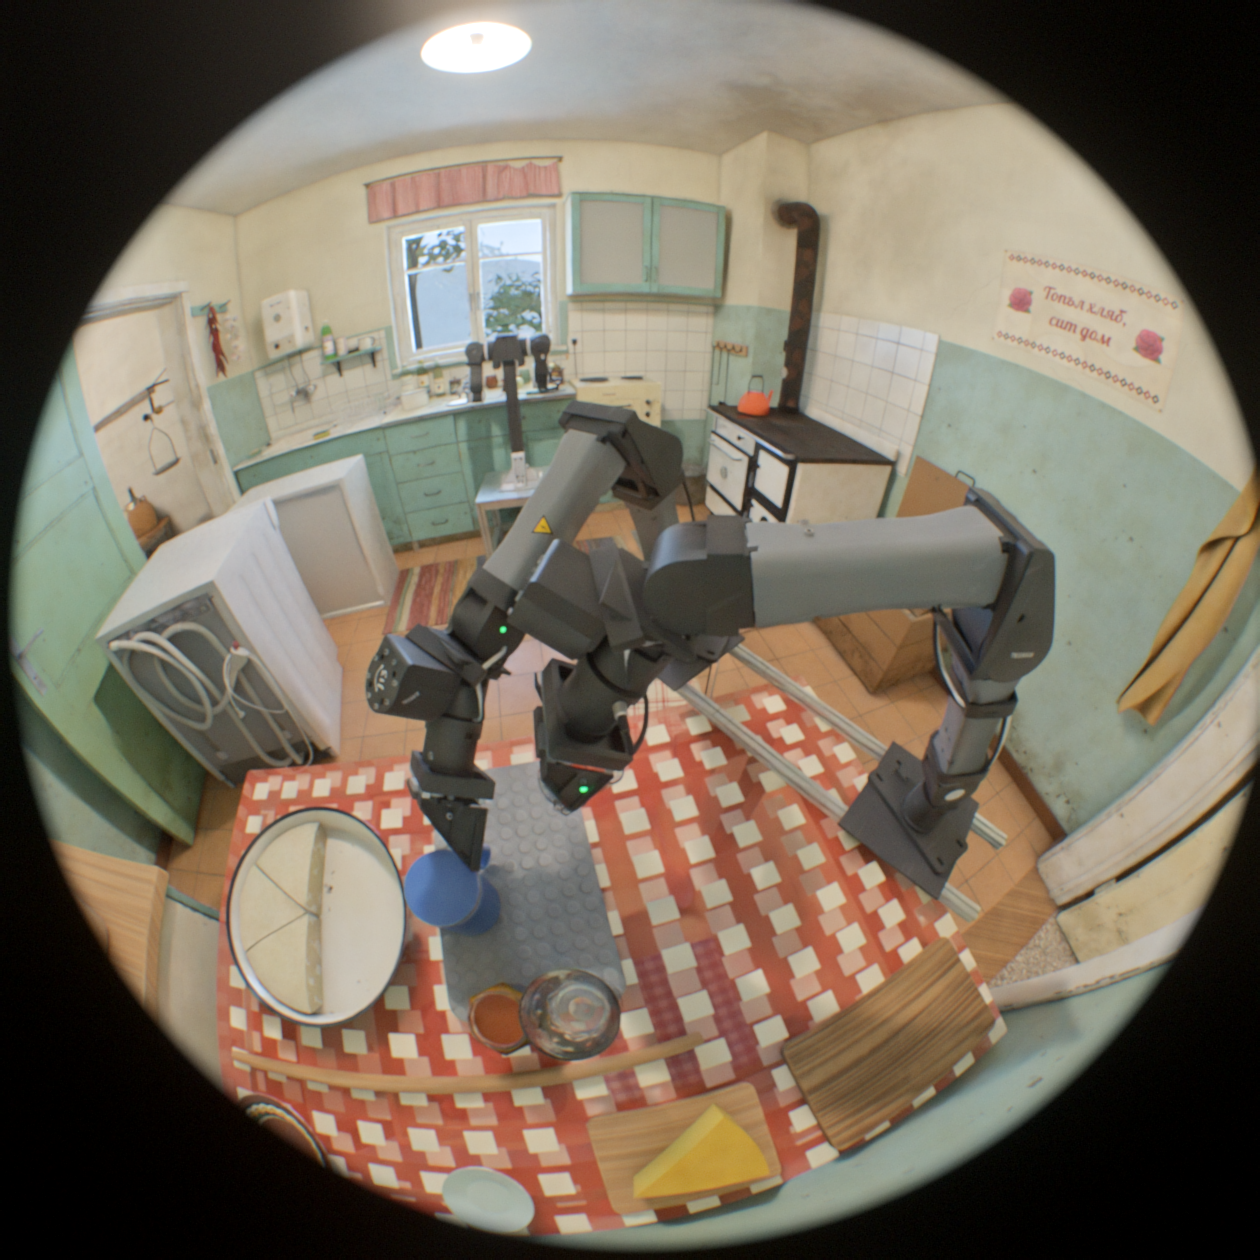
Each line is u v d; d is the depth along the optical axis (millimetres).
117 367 1014
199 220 673
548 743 322
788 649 1842
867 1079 220
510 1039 243
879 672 1535
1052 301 685
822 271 1715
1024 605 195
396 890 406
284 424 2033
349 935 344
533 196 1670
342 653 1742
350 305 1752
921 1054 226
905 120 713
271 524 1180
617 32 478
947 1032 238
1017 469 1092
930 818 424
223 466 1535
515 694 1619
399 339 2092
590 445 371
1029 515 1087
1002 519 201
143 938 150
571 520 386
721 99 955
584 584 286
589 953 376
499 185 1518
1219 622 362
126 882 188
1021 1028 210
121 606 646
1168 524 545
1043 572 179
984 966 716
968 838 1084
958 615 275
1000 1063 173
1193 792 373
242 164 526
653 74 777
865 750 585
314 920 334
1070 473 876
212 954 258
